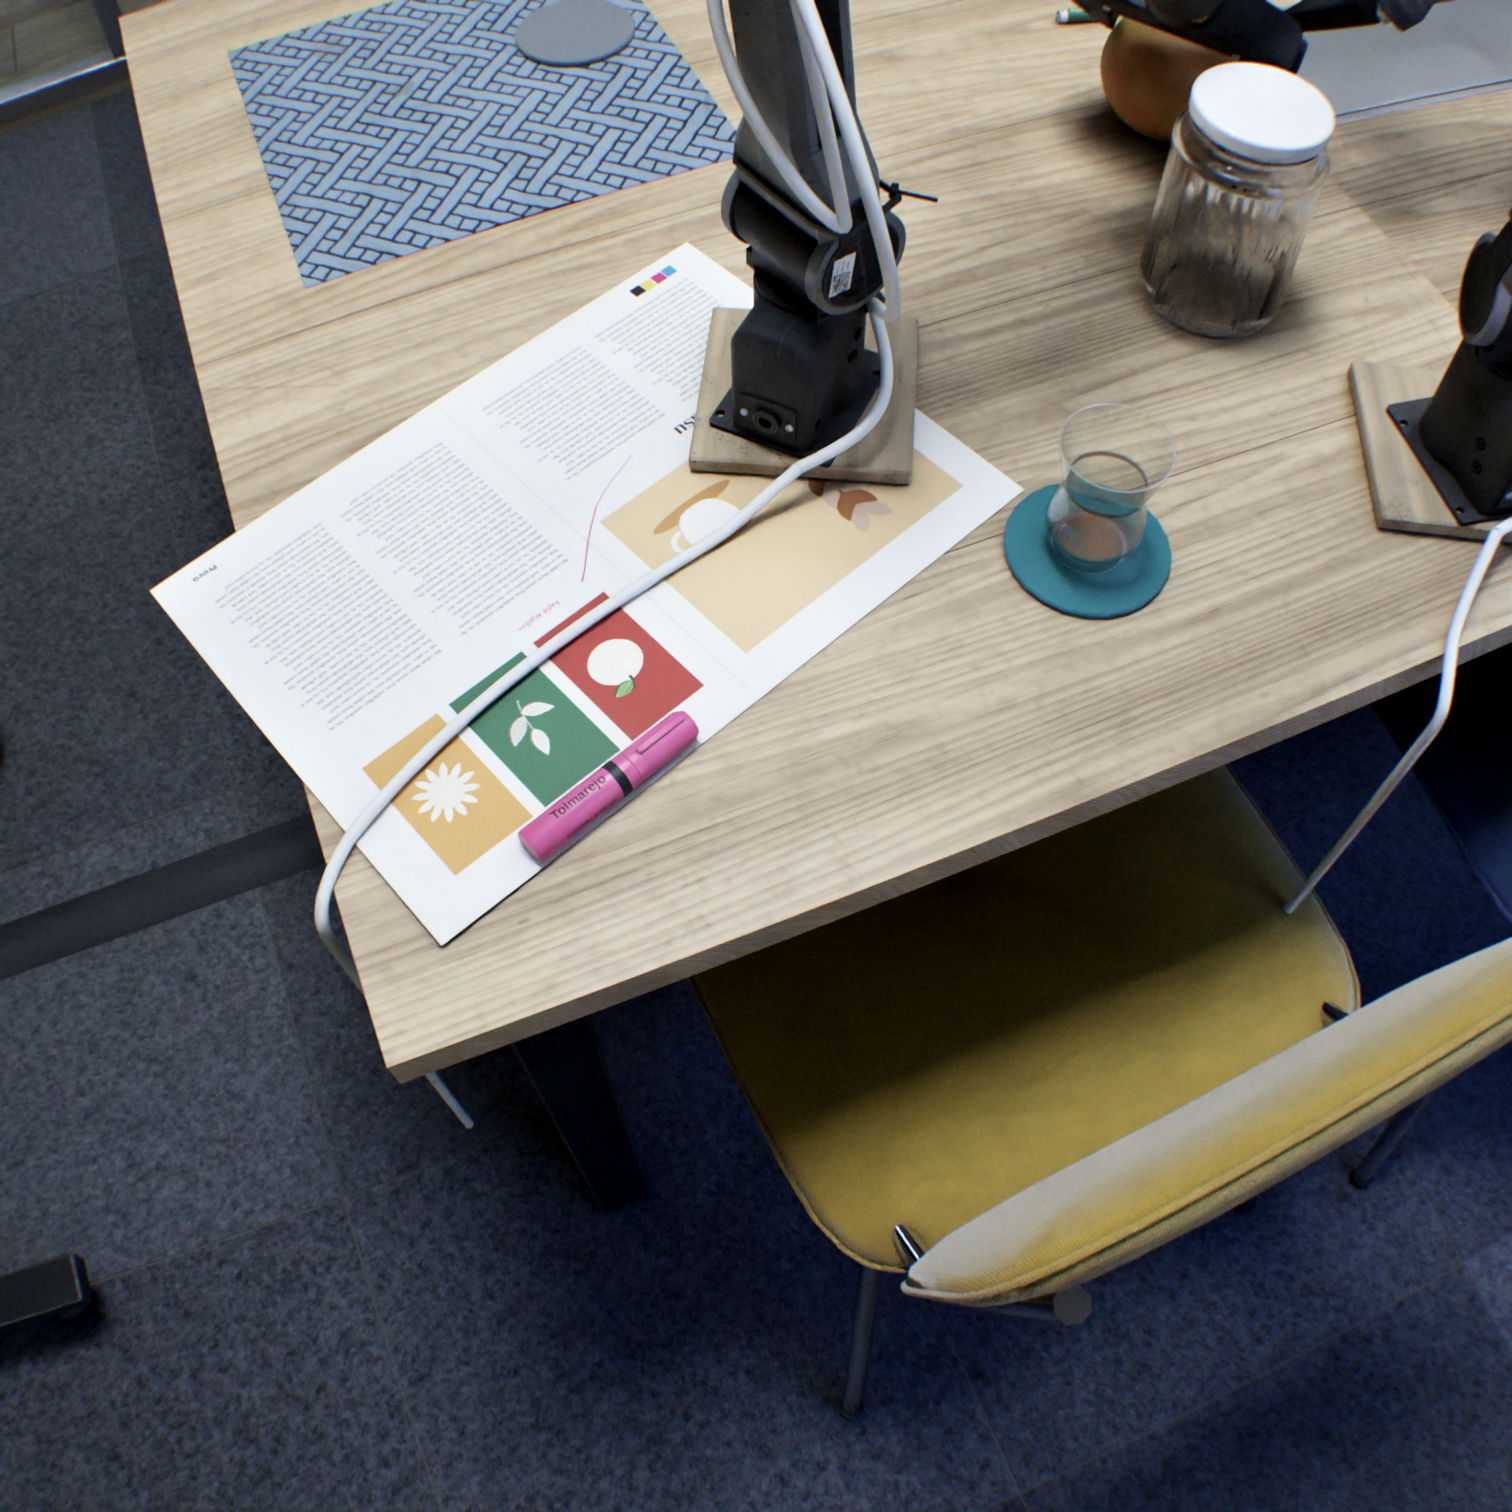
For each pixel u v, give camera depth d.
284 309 0.915
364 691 0.760
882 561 0.783
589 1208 1.337
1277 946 0.951
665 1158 1.358
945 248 0.908
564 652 0.765
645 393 0.855
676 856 0.703
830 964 0.965
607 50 1.031
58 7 2.484
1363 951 1.414
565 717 0.744
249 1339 1.287
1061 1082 0.914
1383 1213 1.279
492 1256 1.319
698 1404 1.241
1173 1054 0.918
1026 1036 0.931
